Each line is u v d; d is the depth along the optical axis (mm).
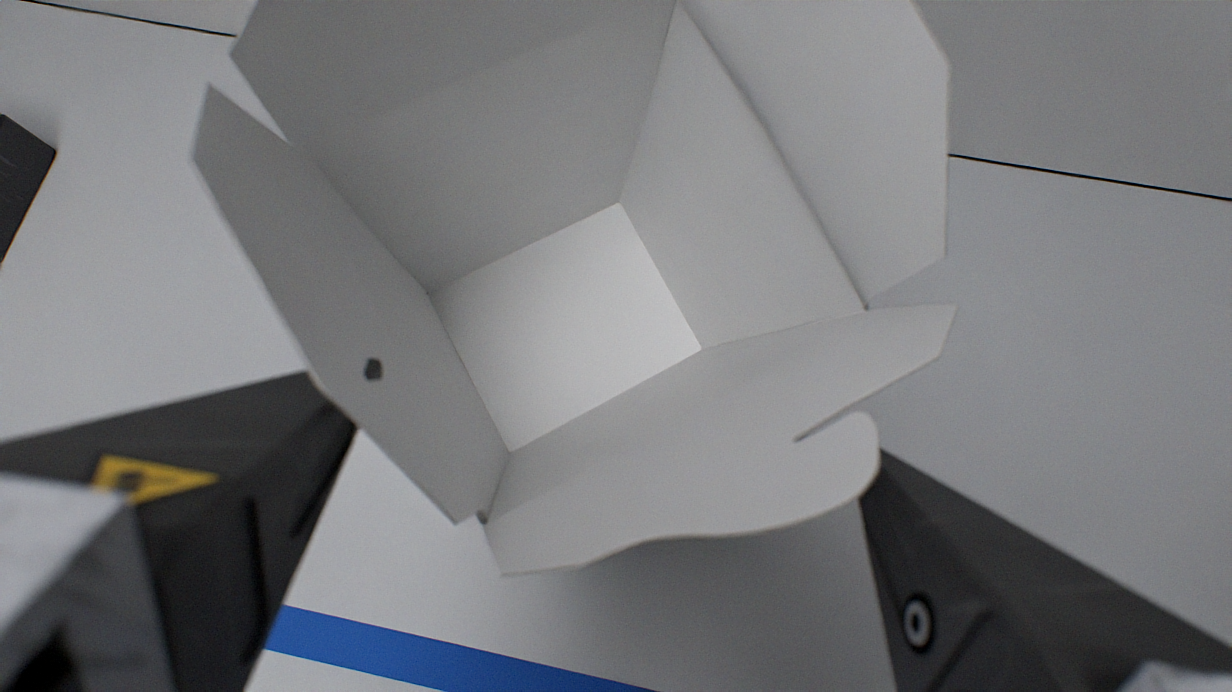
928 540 93
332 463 102
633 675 280
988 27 271
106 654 54
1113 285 327
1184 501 297
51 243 343
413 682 280
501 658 283
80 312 331
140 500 64
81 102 367
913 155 130
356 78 143
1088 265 330
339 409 98
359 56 138
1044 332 321
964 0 262
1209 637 77
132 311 331
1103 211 338
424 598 290
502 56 163
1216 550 291
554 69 178
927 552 92
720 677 279
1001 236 335
